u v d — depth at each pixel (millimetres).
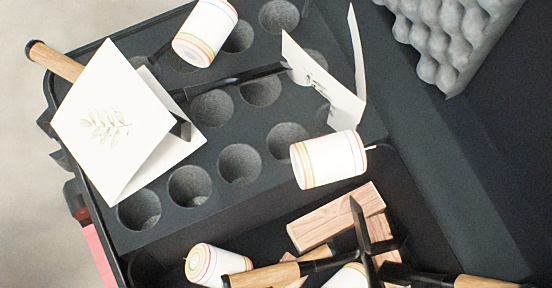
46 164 907
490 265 668
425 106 728
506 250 674
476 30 594
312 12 795
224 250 809
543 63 568
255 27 787
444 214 693
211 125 864
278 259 858
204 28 733
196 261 789
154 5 994
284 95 757
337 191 887
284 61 772
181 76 765
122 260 745
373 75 742
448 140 714
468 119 726
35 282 852
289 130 769
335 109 761
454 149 711
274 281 762
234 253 820
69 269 858
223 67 769
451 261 718
